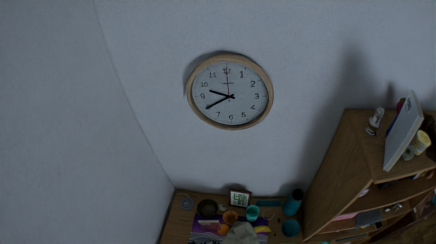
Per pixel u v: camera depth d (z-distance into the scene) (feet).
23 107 0.858
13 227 0.515
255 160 2.614
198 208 3.122
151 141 2.806
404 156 0.979
